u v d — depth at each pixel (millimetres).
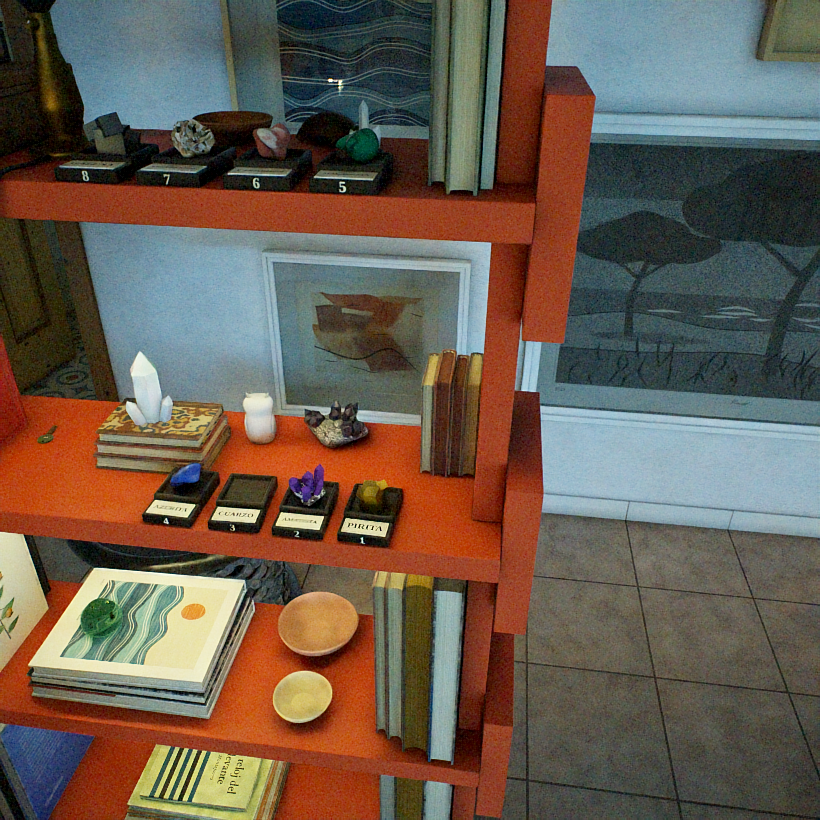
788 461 2303
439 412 1005
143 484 1034
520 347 2227
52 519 976
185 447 1037
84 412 1203
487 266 2110
